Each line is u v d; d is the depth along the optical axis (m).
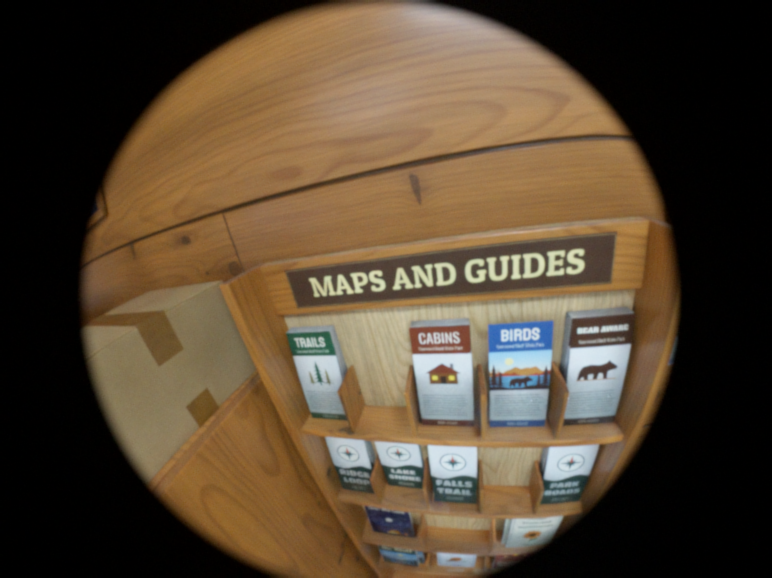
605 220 0.315
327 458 0.617
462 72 0.296
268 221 0.449
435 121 0.329
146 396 0.323
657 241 0.274
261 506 0.454
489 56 0.280
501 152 0.326
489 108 0.308
